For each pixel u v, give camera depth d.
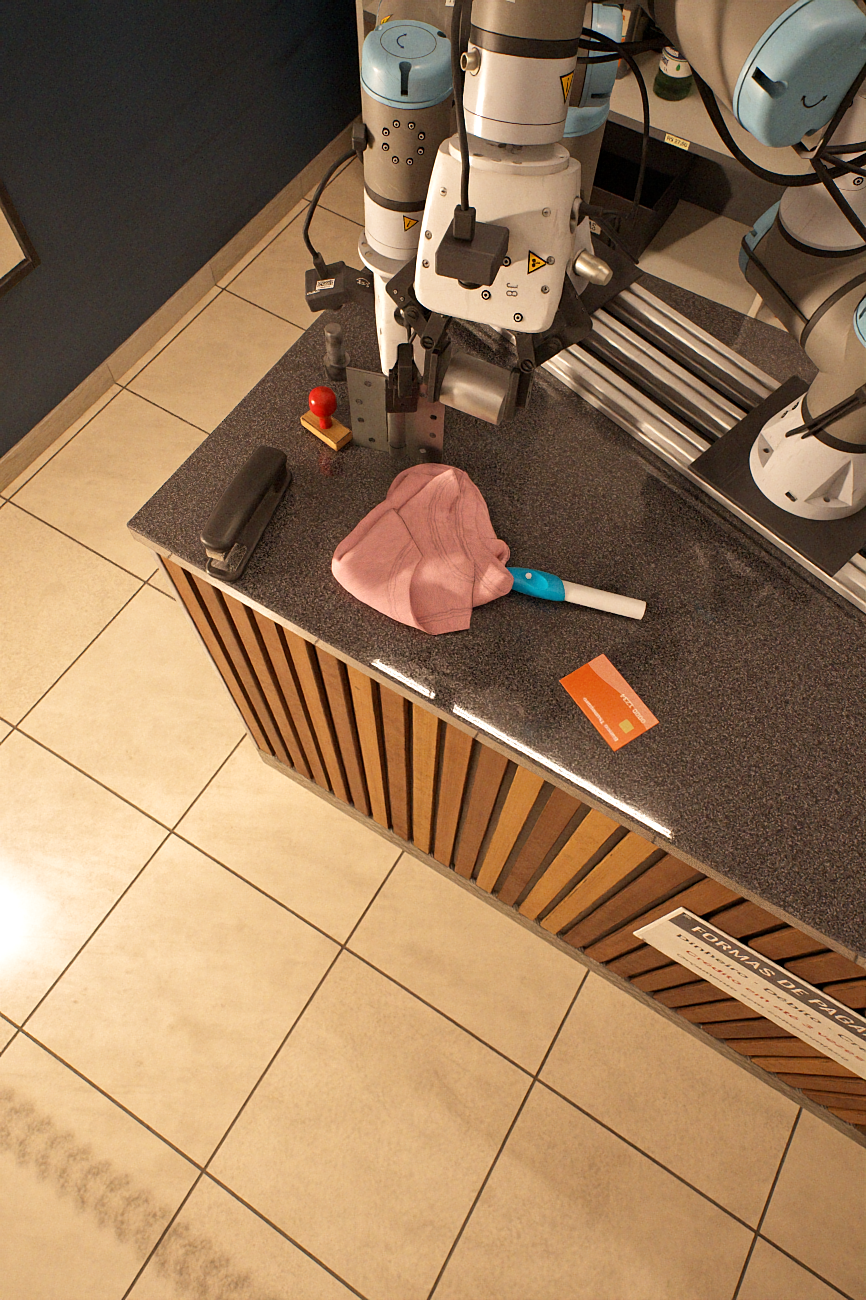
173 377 2.161
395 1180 1.427
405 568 0.839
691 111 1.900
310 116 2.317
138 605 1.879
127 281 2.026
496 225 0.511
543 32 0.465
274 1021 1.525
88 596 1.887
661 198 2.082
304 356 0.987
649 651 0.831
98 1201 1.409
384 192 0.632
